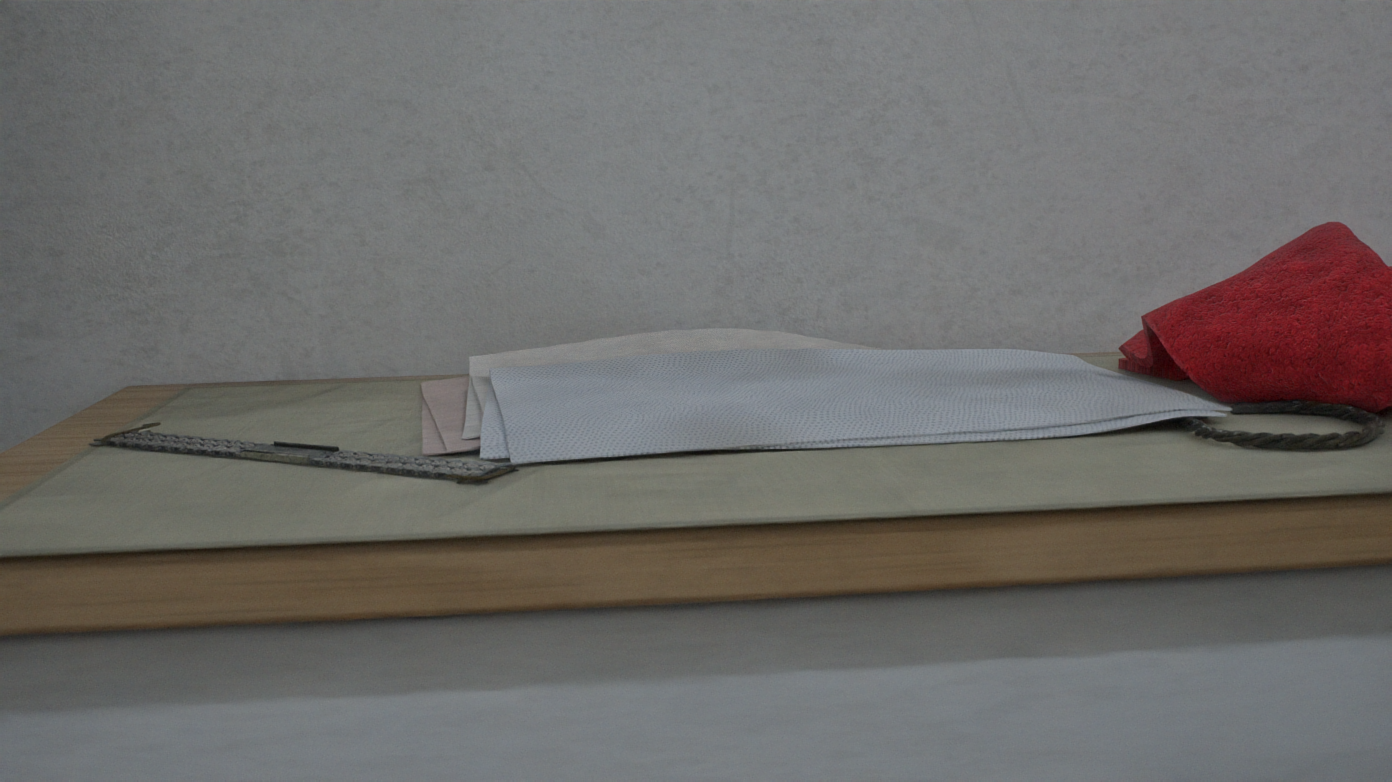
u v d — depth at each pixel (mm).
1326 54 591
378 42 549
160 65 542
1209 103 589
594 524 324
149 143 547
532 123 561
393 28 549
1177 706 358
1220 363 449
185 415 480
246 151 551
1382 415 437
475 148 560
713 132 569
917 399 436
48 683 327
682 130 568
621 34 559
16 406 558
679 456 397
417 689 336
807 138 573
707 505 340
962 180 583
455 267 567
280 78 548
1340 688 363
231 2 541
